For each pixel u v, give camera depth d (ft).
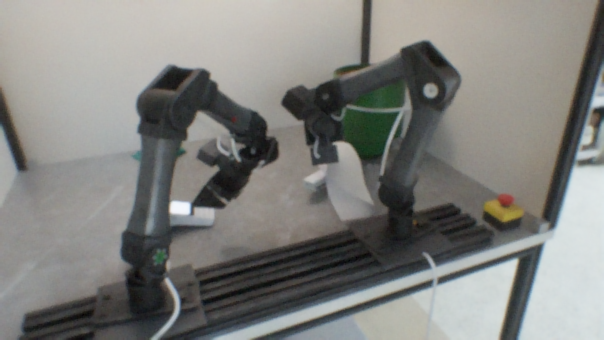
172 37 4.908
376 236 3.220
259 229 3.655
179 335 2.553
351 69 4.959
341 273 2.922
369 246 3.132
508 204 3.533
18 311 2.824
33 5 4.280
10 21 4.259
